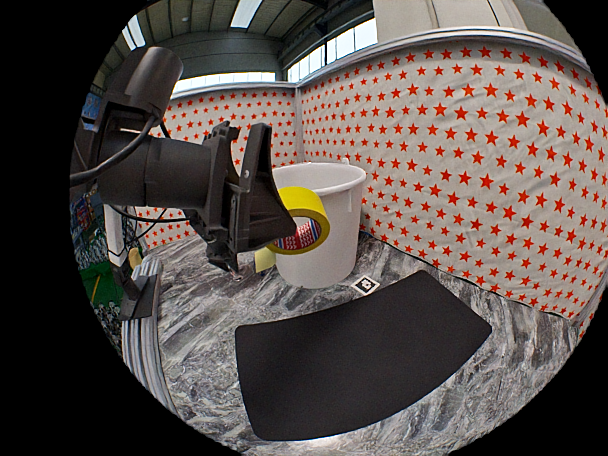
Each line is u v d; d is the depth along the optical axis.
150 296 0.202
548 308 0.146
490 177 0.308
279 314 0.337
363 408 0.127
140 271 0.274
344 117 0.626
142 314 0.132
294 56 8.449
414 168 0.467
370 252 0.574
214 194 0.105
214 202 0.106
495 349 0.162
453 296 0.349
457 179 0.377
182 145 0.088
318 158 0.828
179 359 0.118
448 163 0.389
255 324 0.293
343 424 0.093
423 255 0.511
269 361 0.212
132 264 0.777
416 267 0.485
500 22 0.175
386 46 0.366
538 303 0.183
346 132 0.640
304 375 0.195
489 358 0.150
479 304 0.302
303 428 0.077
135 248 0.946
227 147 0.107
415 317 0.316
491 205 0.319
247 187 0.113
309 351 0.249
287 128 0.850
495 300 0.291
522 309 0.217
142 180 0.057
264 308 0.347
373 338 0.279
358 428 0.083
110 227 0.109
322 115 0.725
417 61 0.352
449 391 0.121
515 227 0.267
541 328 0.118
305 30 6.320
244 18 5.321
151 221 0.137
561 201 0.156
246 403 0.100
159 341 0.121
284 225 0.172
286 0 4.656
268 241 0.145
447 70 0.306
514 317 0.211
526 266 0.239
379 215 0.615
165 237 0.510
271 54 8.853
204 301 0.317
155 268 0.314
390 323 0.311
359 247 0.604
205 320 0.261
